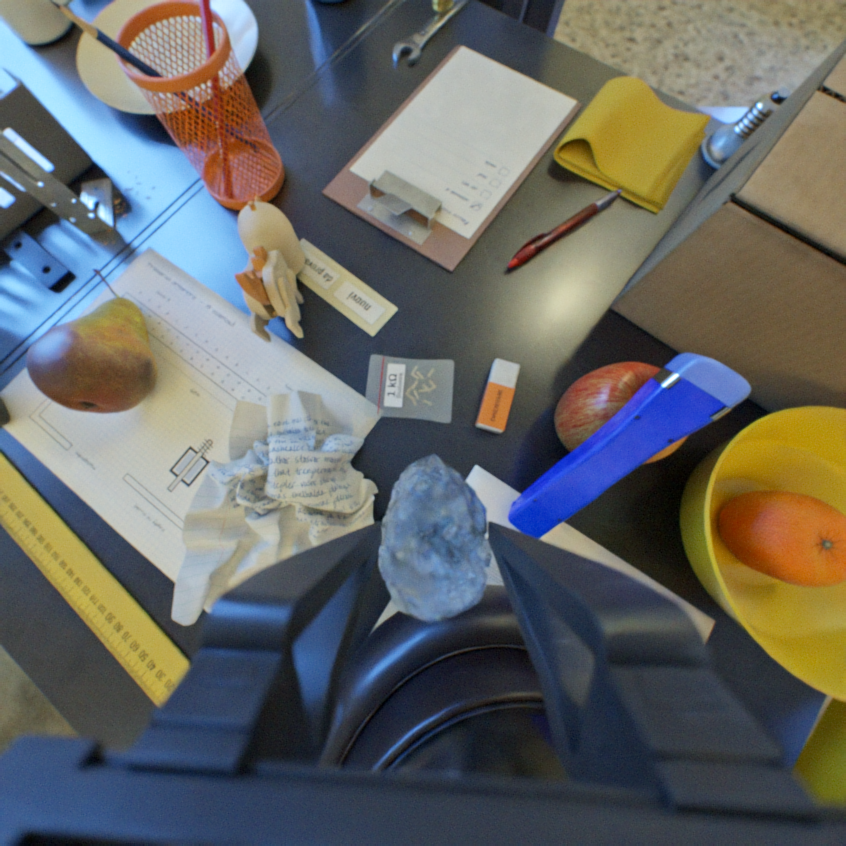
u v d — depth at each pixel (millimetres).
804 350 196
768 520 191
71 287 284
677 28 1375
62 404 210
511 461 243
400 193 281
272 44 341
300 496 196
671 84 1310
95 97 331
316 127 316
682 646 56
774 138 172
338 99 323
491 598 181
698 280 205
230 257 286
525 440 246
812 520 181
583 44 1368
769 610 203
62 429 256
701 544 178
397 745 130
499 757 116
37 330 276
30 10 325
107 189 301
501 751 118
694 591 221
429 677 156
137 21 215
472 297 272
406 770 124
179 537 236
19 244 291
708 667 55
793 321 188
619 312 264
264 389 259
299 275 280
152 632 221
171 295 279
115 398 216
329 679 84
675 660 55
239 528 232
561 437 228
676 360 155
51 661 221
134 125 322
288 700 64
